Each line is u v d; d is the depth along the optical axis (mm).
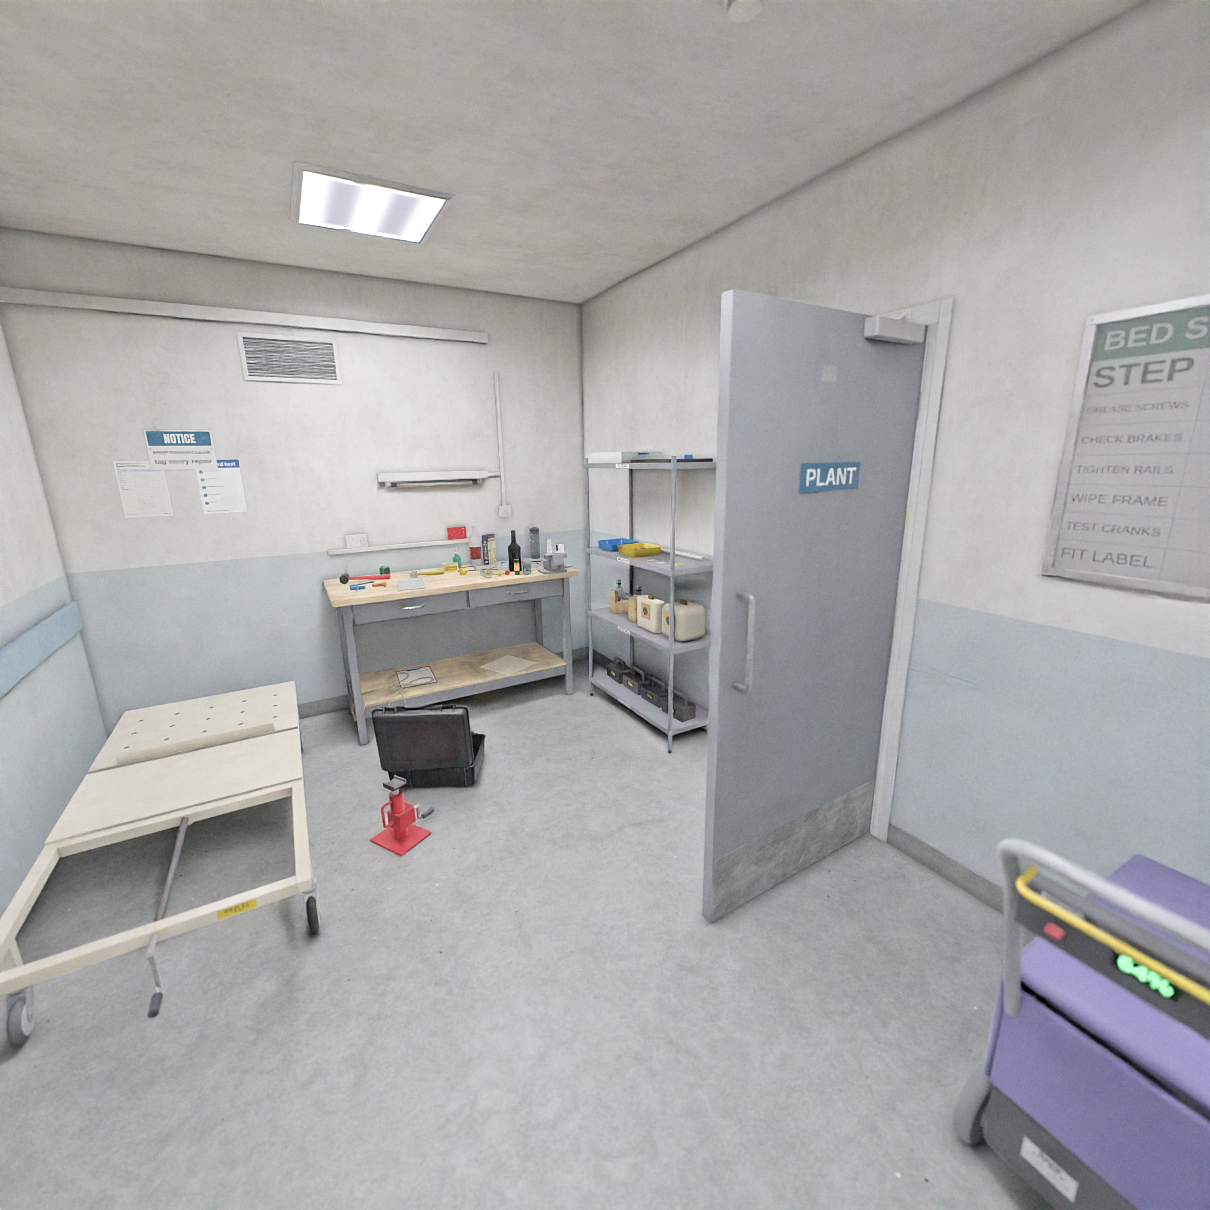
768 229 2486
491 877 2221
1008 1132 1175
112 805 2144
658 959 1845
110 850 2418
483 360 3745
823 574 1916
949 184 1833
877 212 2052
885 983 1747
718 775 1837
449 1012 1680
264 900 1708
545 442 4080
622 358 3629
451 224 2620
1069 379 1629
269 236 2719
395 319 3437
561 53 1530
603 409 3921
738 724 1838
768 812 2023
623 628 3373
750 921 1989
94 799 2185
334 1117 1415
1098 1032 1020
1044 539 1736
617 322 3623
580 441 4216
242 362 3097
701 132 1914
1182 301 1395
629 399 3622
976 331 1822
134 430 2940
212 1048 1588
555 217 2565
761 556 1736
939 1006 1671
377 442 3528
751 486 1654
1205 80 1328
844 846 2360
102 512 2944
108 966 1856
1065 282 1607
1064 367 1635
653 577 3659
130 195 2284
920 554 2073
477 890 2155
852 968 1800
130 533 3018
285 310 3155
